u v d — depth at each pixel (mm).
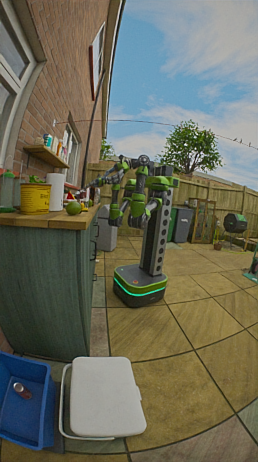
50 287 544
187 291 1703
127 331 1046
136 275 1496
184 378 623
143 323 1153
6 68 298
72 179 2941
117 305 1365
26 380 407
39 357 631
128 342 933
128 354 823
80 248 549
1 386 262
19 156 754
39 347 596
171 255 2961
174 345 916
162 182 1106
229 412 299
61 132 1463
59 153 1294
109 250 2791
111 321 1138
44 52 443
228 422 233
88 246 873
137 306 1324
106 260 2413
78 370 413
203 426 260
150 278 1463
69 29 455
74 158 2852
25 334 563
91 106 2893
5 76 338
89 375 401
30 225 464
